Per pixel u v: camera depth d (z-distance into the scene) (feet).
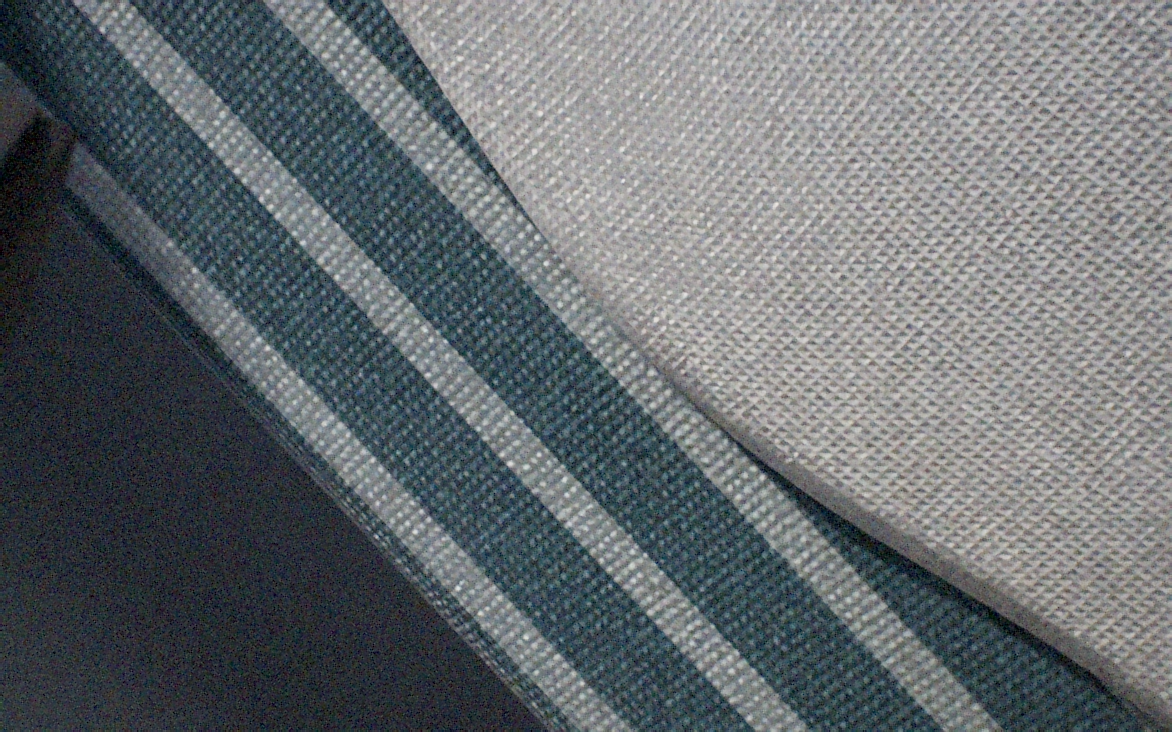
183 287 1.273
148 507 1.402
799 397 1.154
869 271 1.116
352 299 1.236
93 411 1.413
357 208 1.213
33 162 0.451
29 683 1.305
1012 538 1.140
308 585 1.437
